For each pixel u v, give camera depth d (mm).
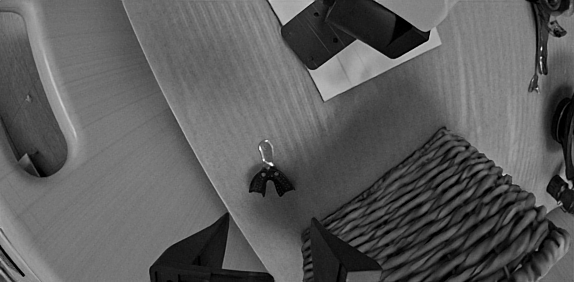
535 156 297
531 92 246
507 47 233
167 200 351
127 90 324
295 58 295
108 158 263
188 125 362
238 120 347
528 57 226
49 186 175
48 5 186
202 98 338
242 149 369
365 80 289
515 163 314
